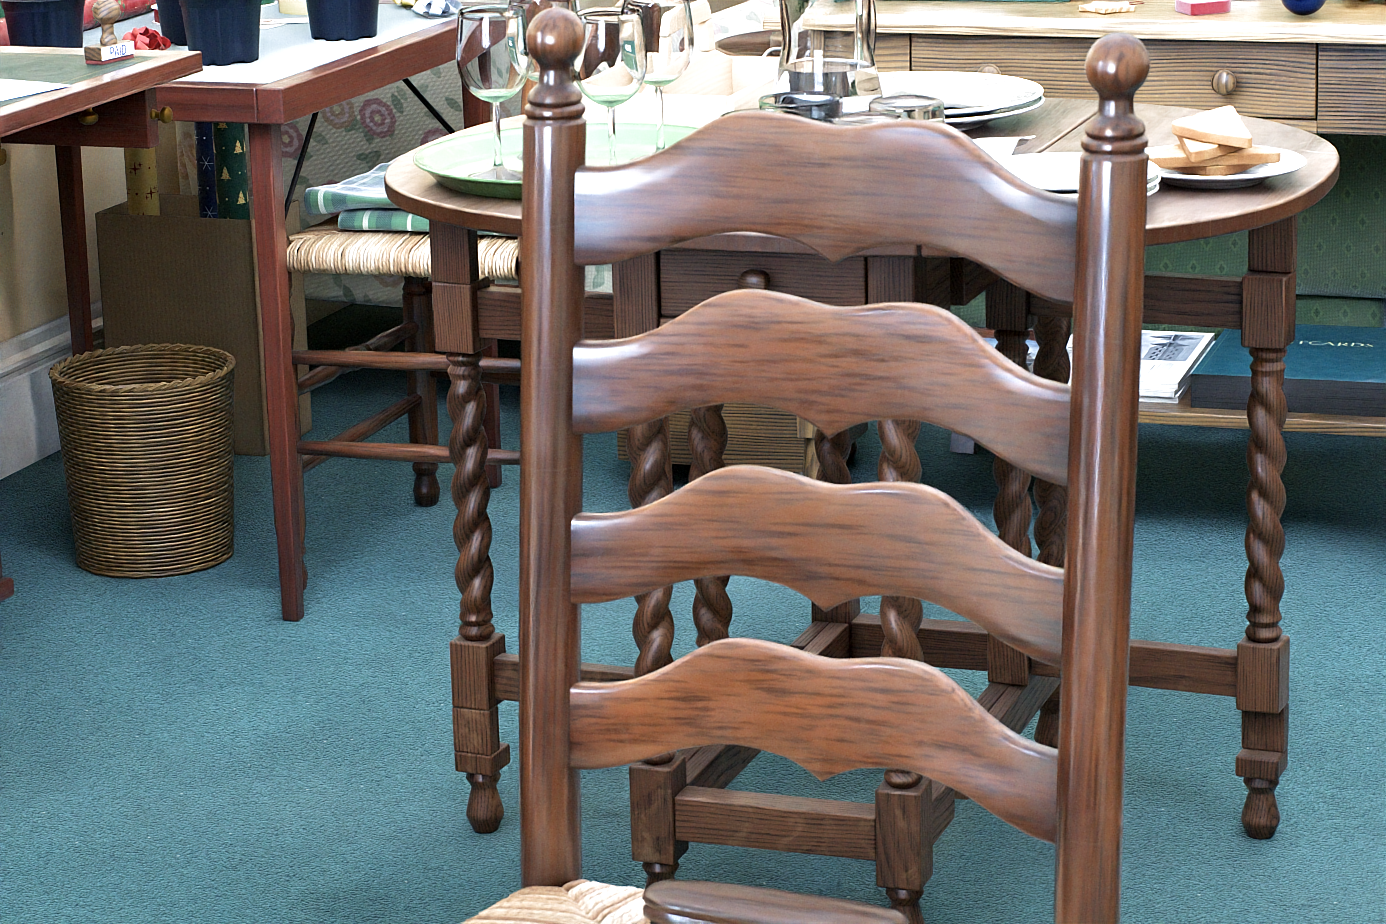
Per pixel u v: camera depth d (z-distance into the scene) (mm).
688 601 4534
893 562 2243
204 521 4708
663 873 3472
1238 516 4842
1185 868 3604
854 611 3983
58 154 5187
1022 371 2175
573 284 2296
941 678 2239
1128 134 2097
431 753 4003
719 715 2317
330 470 5210
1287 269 3523
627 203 2278
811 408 2255
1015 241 2158
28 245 5289
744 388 2273
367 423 4793
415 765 3966
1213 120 3353
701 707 2321
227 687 4250
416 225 4491
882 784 3377
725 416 4990
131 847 3744
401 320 6173
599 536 2321
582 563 2327
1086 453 2132
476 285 3594
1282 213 3261
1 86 3862
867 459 5186
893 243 2211
